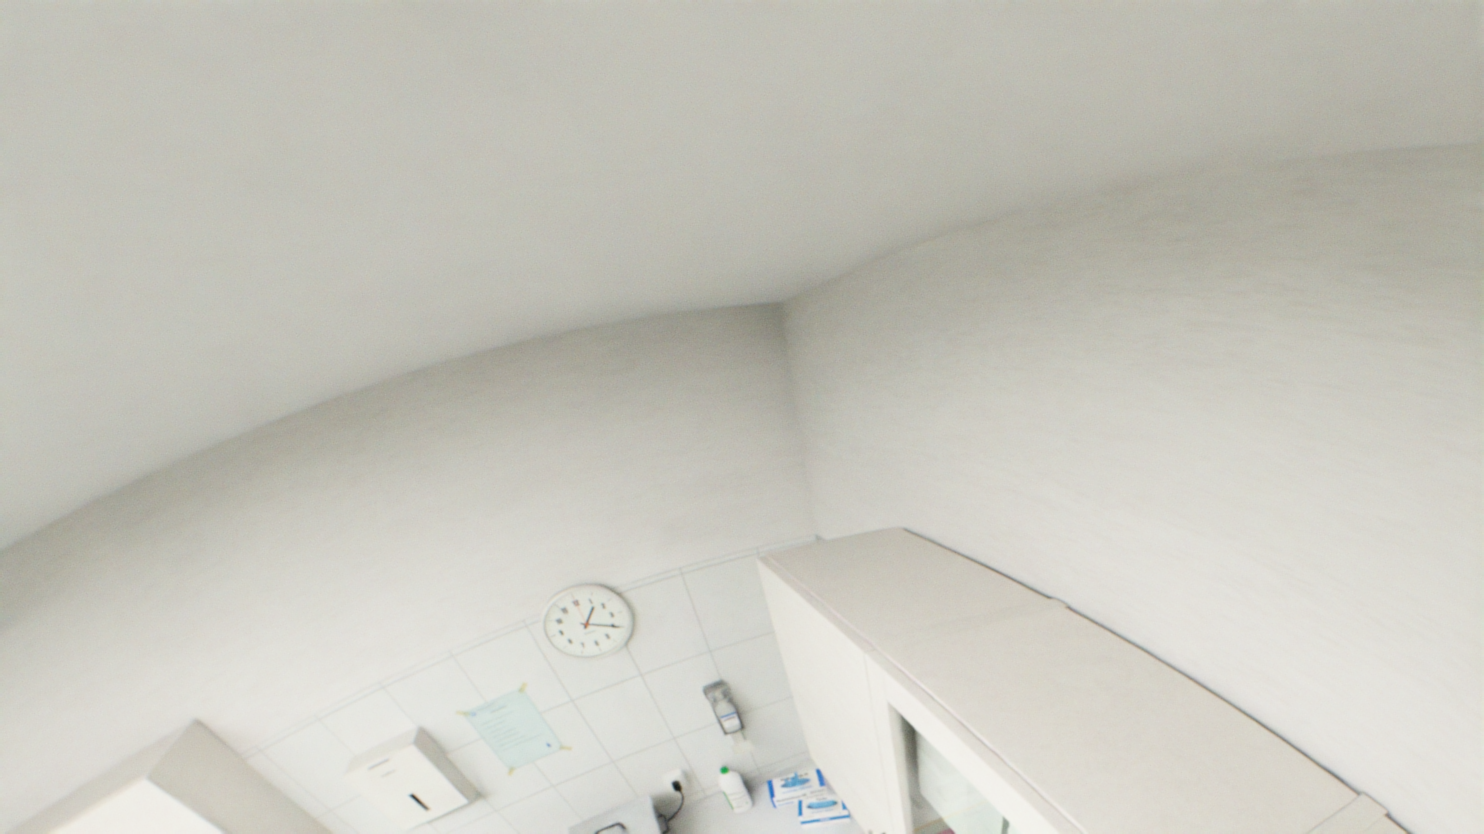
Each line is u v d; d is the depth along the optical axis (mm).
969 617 741
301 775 1075
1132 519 592
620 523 1208
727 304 851
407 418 693
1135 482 552
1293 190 203
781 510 1431
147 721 670
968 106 167
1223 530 498
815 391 1051
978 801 735
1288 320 294
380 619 983
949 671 640
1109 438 539
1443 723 402
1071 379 519
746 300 839
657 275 511
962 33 99
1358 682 463
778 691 1968
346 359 401
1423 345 231
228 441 477
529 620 1256
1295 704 544
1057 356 509
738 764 2132
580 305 573
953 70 129
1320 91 107
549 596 1246
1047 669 645
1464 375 224
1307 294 265
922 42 105
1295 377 328
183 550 541
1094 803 493
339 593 866
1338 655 467
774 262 555
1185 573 576
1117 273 370
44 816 509
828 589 822
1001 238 427
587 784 1789
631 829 1720
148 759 641
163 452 357
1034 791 507
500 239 249
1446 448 272
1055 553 745
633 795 1948
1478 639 338
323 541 758
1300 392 335
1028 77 135
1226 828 473
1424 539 332
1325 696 505
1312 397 330
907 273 581
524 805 1686
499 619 1203
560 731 1577
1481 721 368
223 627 704
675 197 264
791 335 980
